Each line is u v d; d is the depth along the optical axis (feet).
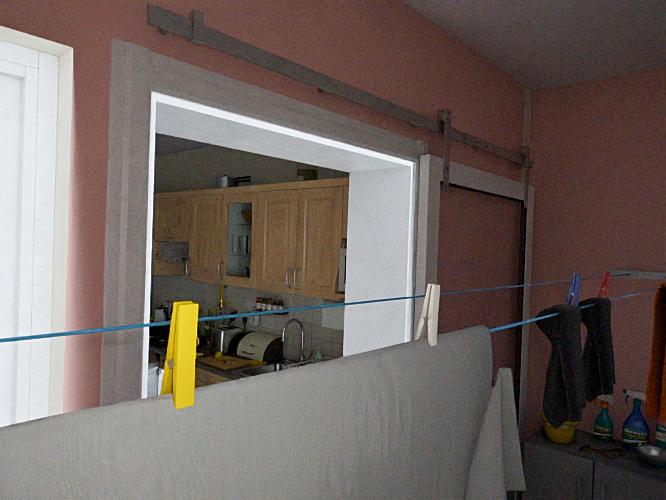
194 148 15.311
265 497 0.960
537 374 8.563
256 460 0.950
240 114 3.967
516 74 7.886
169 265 15.180
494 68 7.535
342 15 4.893
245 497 0.926
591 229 8.022
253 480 0.941
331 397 1.126
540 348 8.536
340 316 10.524
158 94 3.470
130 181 3.294
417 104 5.963
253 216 11.593
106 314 3.223
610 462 6.871
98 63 3.158
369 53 5.234
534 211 8.641
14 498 0.662
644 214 7.528
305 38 4.523
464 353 1.615
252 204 11.625
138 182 3.336
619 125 7.774
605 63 7.300
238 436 0.927
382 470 1.245
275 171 12.775
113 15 3.219
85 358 3.159
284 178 12.538
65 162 3.097
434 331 1.500
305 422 1.055
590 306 2.905
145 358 3.464
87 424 0.744
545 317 2.310
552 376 2.547
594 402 7.763
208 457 0.875
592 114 8.039
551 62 7.334
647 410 4.928
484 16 5.958
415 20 5.869
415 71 5.906
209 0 3.753
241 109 3.954
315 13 4.609
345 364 1.200
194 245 13.289
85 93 3.105
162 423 0.827
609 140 7.866
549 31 6.303
